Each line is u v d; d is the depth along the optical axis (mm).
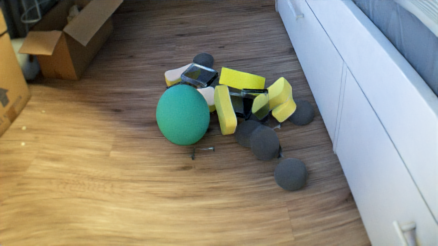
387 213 468
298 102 1003
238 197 719
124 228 593
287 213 664
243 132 898
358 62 644
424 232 338
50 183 676
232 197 720
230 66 1297
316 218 638
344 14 715
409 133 422
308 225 622
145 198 696
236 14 1764
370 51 579
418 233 353
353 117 681
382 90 528
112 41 1526
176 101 834
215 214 668
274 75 1223
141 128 957
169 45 1477
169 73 1179
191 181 767
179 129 810
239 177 783
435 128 347
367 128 598
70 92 1107
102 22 1313
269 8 1814
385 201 484
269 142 839
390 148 487
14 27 1435
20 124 881
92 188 692
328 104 884
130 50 1439
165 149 877
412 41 472
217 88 974
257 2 1904
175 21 1720
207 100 1023
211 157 853
